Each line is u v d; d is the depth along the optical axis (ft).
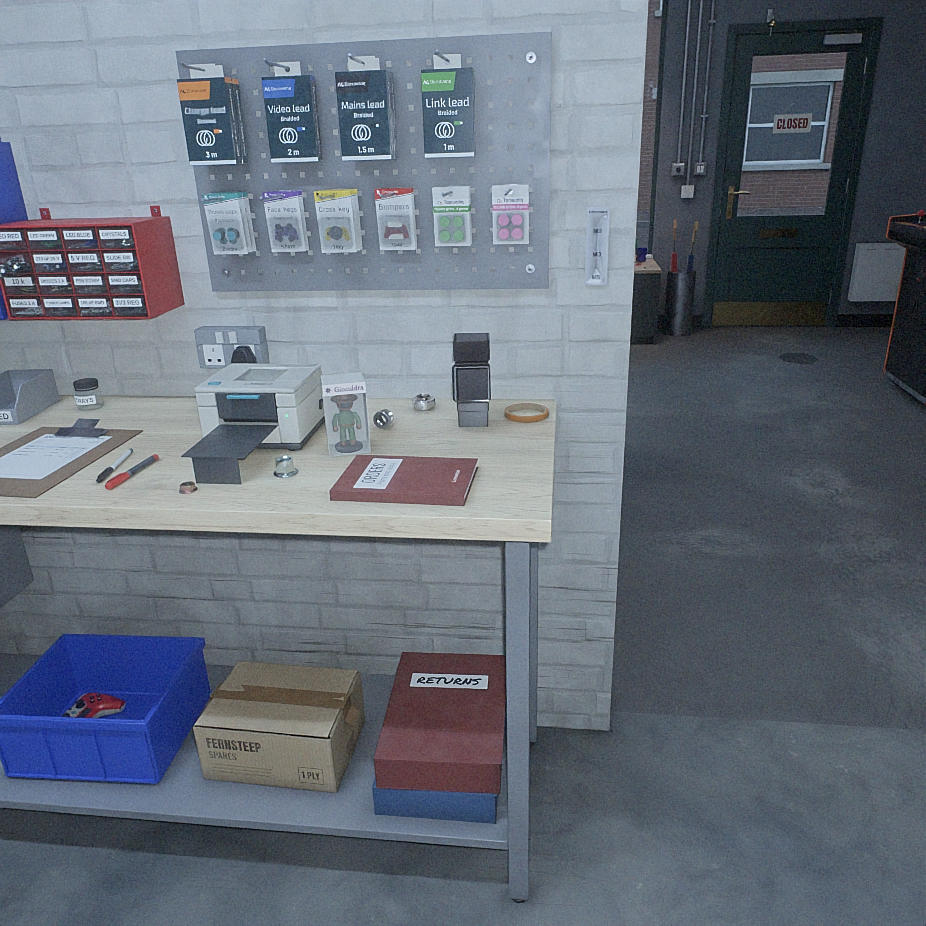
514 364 5.394
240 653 6.693
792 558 9.070
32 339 5.781
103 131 5.130
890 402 14.173
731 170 18.714
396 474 4.140
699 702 6.809
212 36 4.824
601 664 6.269
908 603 8.134
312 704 5.371
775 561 9.018
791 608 8.115
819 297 19.587
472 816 4.980
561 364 5.352
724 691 6.934
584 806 5.784
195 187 5.194
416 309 5.332
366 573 6.212
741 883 5.148
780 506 10.348
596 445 5.550
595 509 5.744
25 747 5.362
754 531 9.717
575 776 6.059
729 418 13.636
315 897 5.148
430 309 5.320
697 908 4.991
